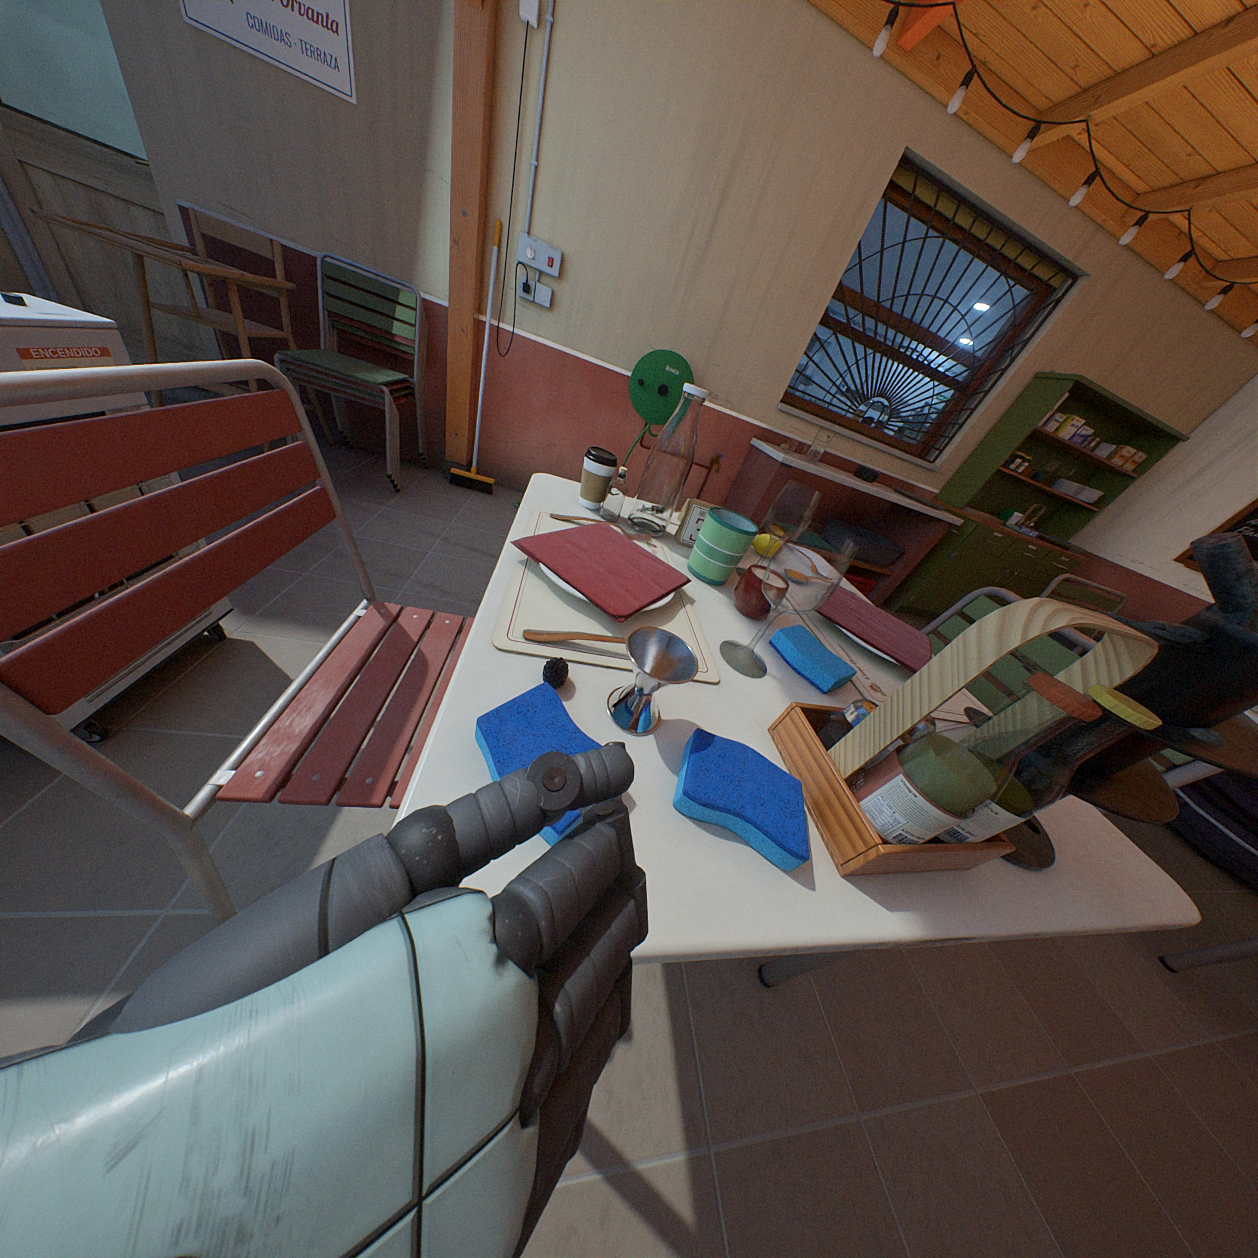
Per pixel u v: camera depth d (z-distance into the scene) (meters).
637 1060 0.650
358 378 1.621
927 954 0.949
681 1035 0.692
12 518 0.274
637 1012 0.698
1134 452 2.630
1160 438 2.601
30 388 0.278
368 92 1.511
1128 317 2.258
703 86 1.578
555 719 0.272
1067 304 2.190
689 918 0.221
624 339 2.098
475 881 0.203
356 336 1.924
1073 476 2.881
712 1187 0.570
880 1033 0.788
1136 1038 0.946
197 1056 0.050
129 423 0.343
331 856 0.738
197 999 0.056
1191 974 1.151
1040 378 2.382
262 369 0.478
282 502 1.616
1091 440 2.524
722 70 1.557
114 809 0.694
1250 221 1.789
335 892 0.070
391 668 0.623
